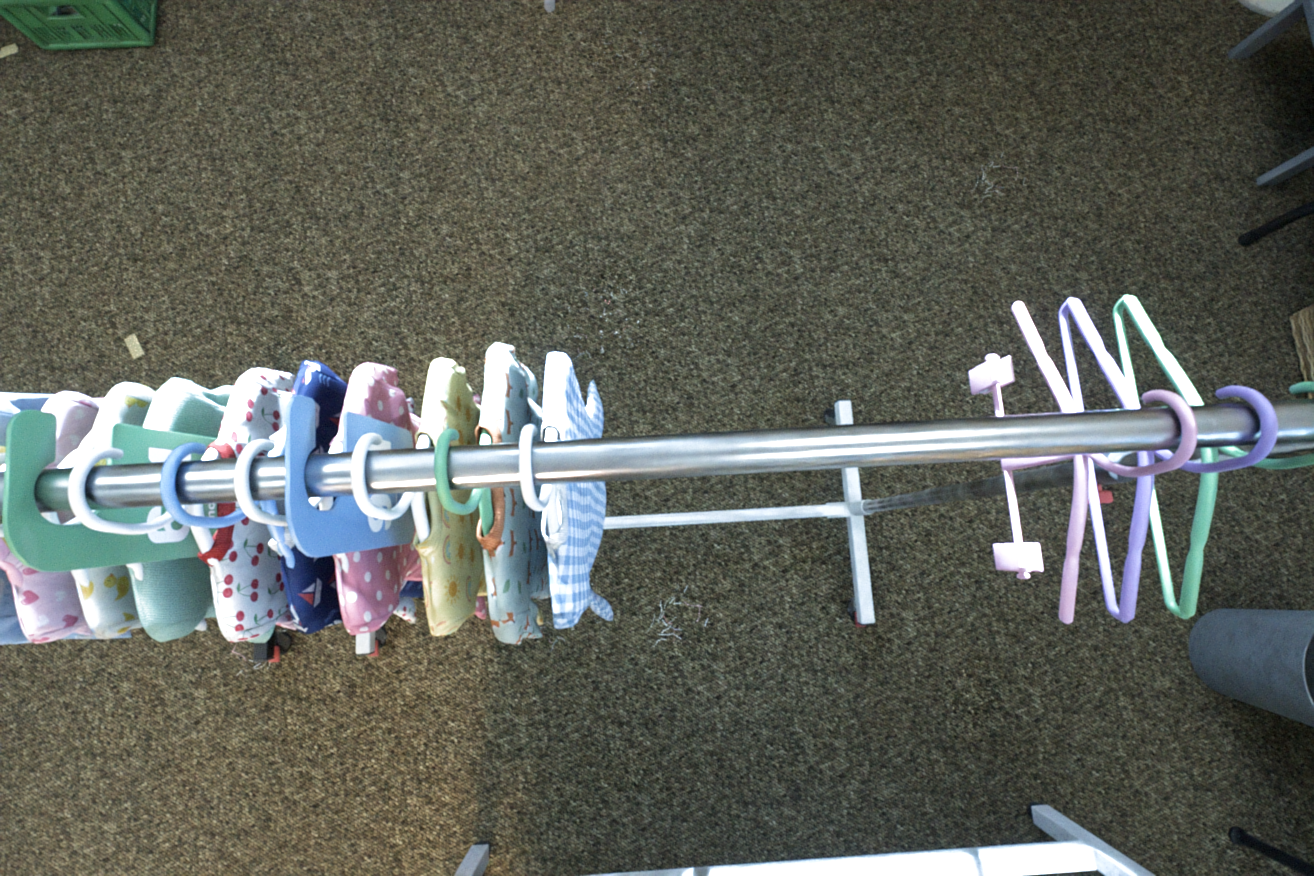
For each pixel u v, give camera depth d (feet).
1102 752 4.693
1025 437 1.149
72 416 1.590
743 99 5.527
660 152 5.441
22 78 5.516
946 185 5.409
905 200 5.385
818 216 5.357
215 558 1.432
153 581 1.467
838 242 5.320
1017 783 4.655
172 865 4.533
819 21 5.654
